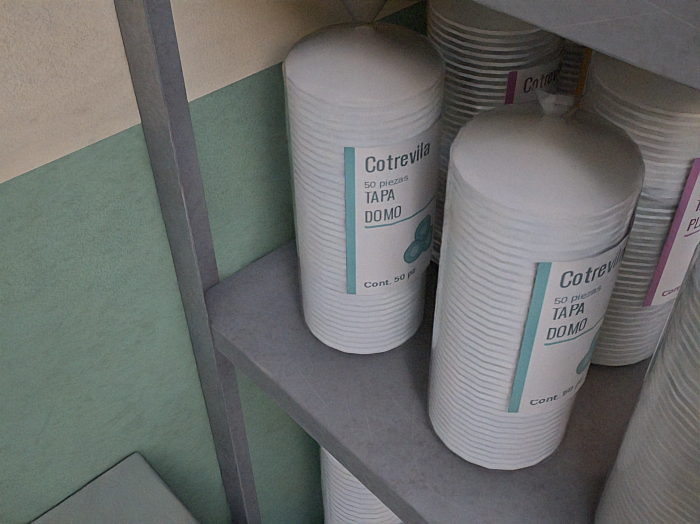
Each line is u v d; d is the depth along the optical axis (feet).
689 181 1.459
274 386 1.847
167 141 1.600
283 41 1.867
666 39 0.694
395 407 1.772
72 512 2.086
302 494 3.174
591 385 1.816
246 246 2.150
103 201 1.731
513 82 1.681
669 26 0.687
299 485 3.114
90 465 2.152
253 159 1.997
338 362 1.871
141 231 1.853
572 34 0.764
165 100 1.663
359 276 1.683
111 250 1.818
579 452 1.682
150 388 2.167
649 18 0.697
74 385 1.954
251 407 2.578
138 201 1.801
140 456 2.217
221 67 1.775
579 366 1.445
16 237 1.621
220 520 2.810
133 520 2.068
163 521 2.065
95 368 1.976
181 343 2.163
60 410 1.964
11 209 1.580
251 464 2.687
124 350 2.017
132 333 2.006
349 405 1.777
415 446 1.695
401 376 1.839
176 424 2.335
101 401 2.053
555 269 1.227
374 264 1.660
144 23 1.420
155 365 2.133
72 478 2.127
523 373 1.404
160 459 2.367
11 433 1.887
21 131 1.510
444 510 1.582
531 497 1.603
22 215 1.605
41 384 1.875
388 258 1.656
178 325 2.116
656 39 0.701
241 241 2.124
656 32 0.698
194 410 2.363
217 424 2.337
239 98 1.860
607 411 1.761
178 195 1.696
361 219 1.573
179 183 1.661
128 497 2.118
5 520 2.025
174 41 1.605
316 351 1.897
